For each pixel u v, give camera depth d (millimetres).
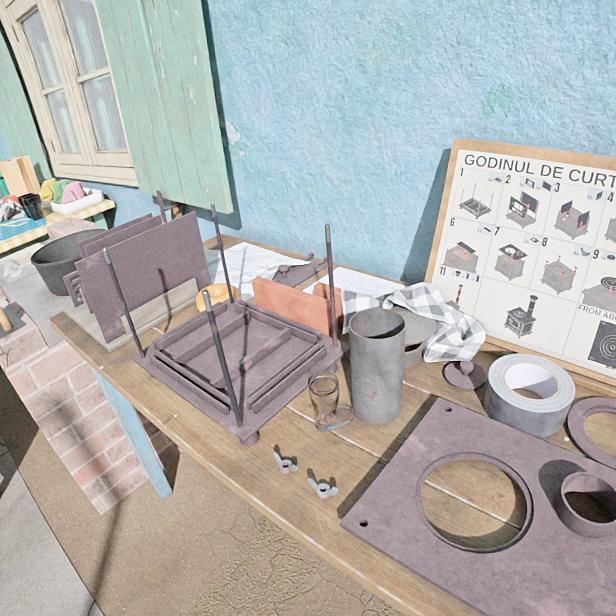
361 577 395
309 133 905
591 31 490
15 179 1886
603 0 468
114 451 1215
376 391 534
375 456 529
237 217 1222
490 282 665
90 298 724
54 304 1014
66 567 1075
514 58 569
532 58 553
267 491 493
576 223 568
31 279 1182
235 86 975
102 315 754
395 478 471
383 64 712
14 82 1746
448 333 679
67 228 1388
